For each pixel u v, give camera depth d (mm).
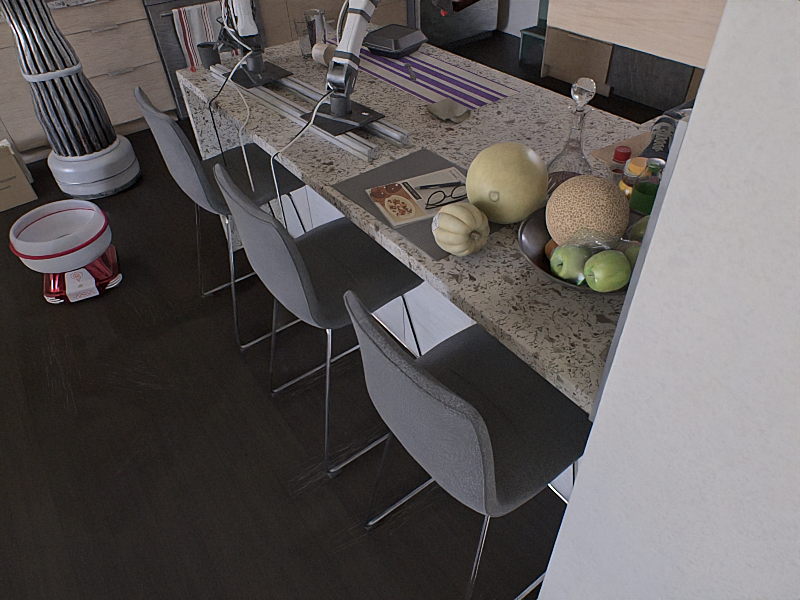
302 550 1688
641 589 998
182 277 2716
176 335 2413
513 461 1153
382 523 1741
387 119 1837
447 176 1528
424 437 1007
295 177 2070
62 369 2291
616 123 1743
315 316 1440
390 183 1521
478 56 4894
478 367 1338
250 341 2367
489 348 1382
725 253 593
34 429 2069
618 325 773
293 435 2001
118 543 1729
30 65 2834
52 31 2828
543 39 4485
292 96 2019
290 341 2357
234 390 2169
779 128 499
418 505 1781
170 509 1806
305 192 2517
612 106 3994
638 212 1211
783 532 685
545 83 4367
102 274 2634
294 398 2127
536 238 1203
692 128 565
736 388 653
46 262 2432
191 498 1833
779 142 504
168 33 3679
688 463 769
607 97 4116
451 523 1732
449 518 1744
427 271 1236
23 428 2074
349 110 1736
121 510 1811
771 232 544
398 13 4686
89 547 1723
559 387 1012
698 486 772
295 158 1657
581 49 4056
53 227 2715
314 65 2255
